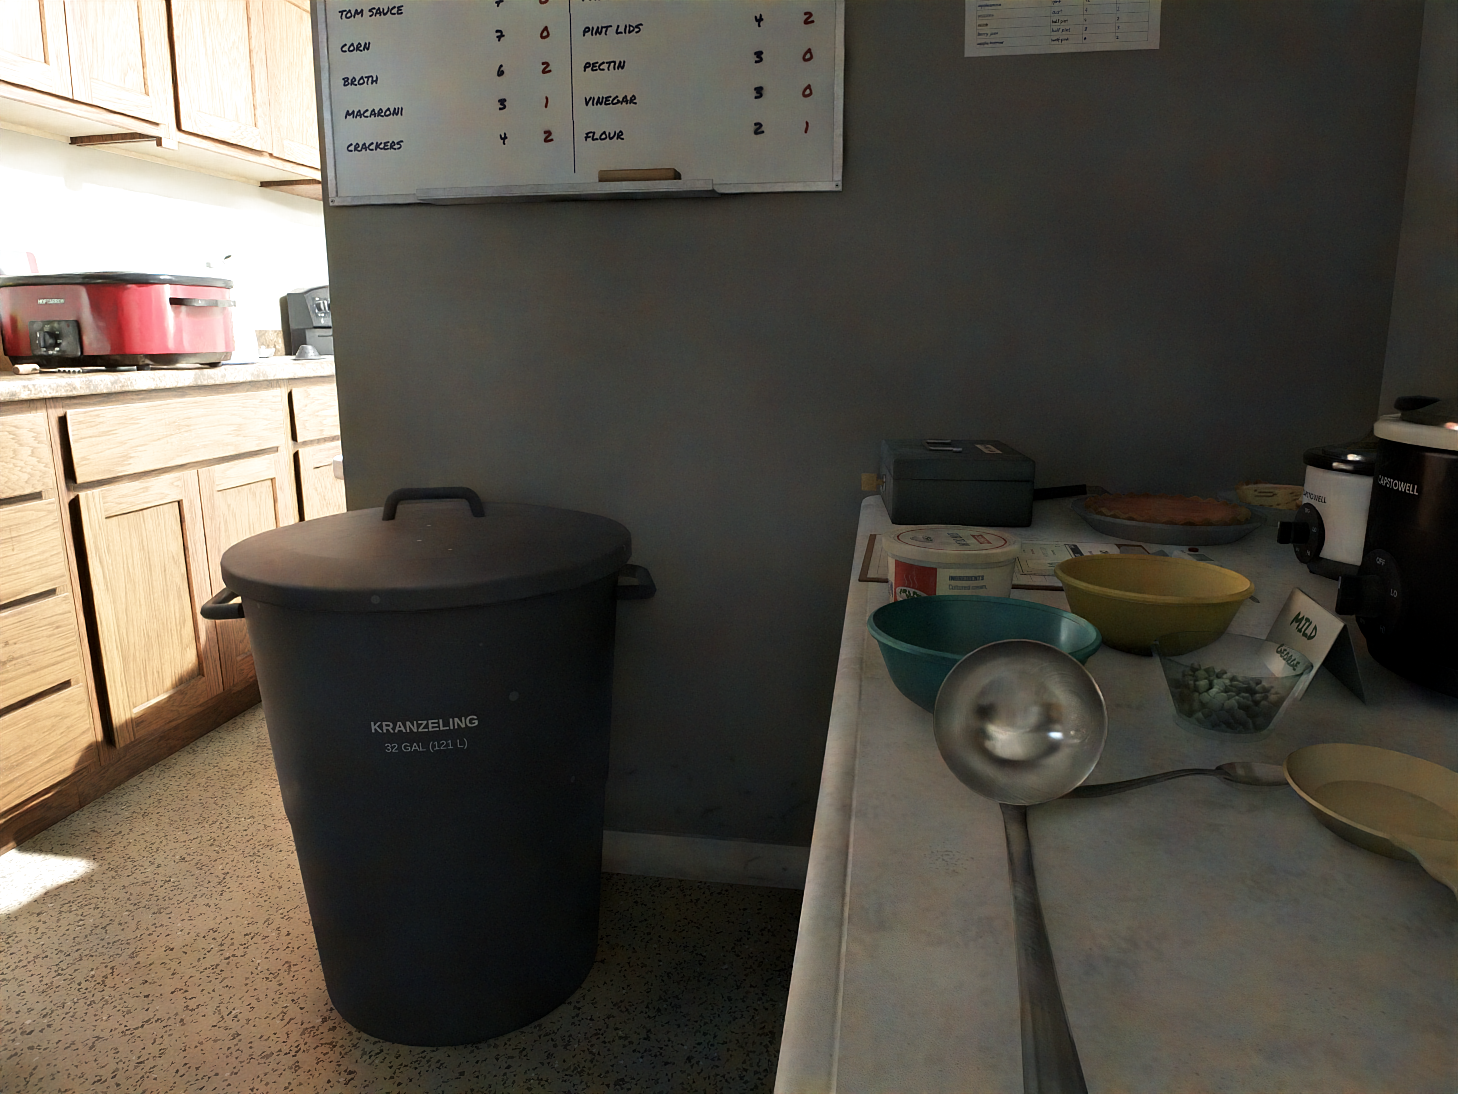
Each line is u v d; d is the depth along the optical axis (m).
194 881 1.741
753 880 1.741
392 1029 1.326
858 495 1.574
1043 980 0.340
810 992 0.360
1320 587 0.942
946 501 1.231
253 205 3.315
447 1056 1.319
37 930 1.582
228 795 2.077
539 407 1.629
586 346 1.594
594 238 1.554
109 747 1.993
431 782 1.205
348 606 1.115
